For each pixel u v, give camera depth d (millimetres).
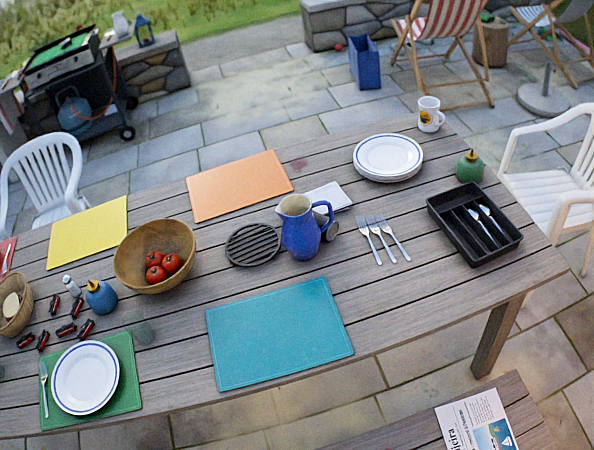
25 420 1034
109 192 2979
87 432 1733
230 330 1204
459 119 3029
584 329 1762
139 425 1756
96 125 3437
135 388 1099
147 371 1142
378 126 1788
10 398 1089
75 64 2893
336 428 1674
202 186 1659
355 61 3374
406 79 3498
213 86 3850
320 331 1168
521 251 1254
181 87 3897
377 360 1874
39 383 1122
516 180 1920
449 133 1702
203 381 1106
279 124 3250
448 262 1271
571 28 4156
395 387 1770
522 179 1924
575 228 1713
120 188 2990
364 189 1537
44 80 2875
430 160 1607
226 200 1583
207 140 3233
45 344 1232
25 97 2872
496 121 2961
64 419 1034
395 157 1589
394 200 1480
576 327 1781
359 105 3288
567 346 1726
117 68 3467
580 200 1492
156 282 1310
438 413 1226
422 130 1724
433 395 1709
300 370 1094
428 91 3081
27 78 2806
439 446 1154
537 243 1264
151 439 1705
